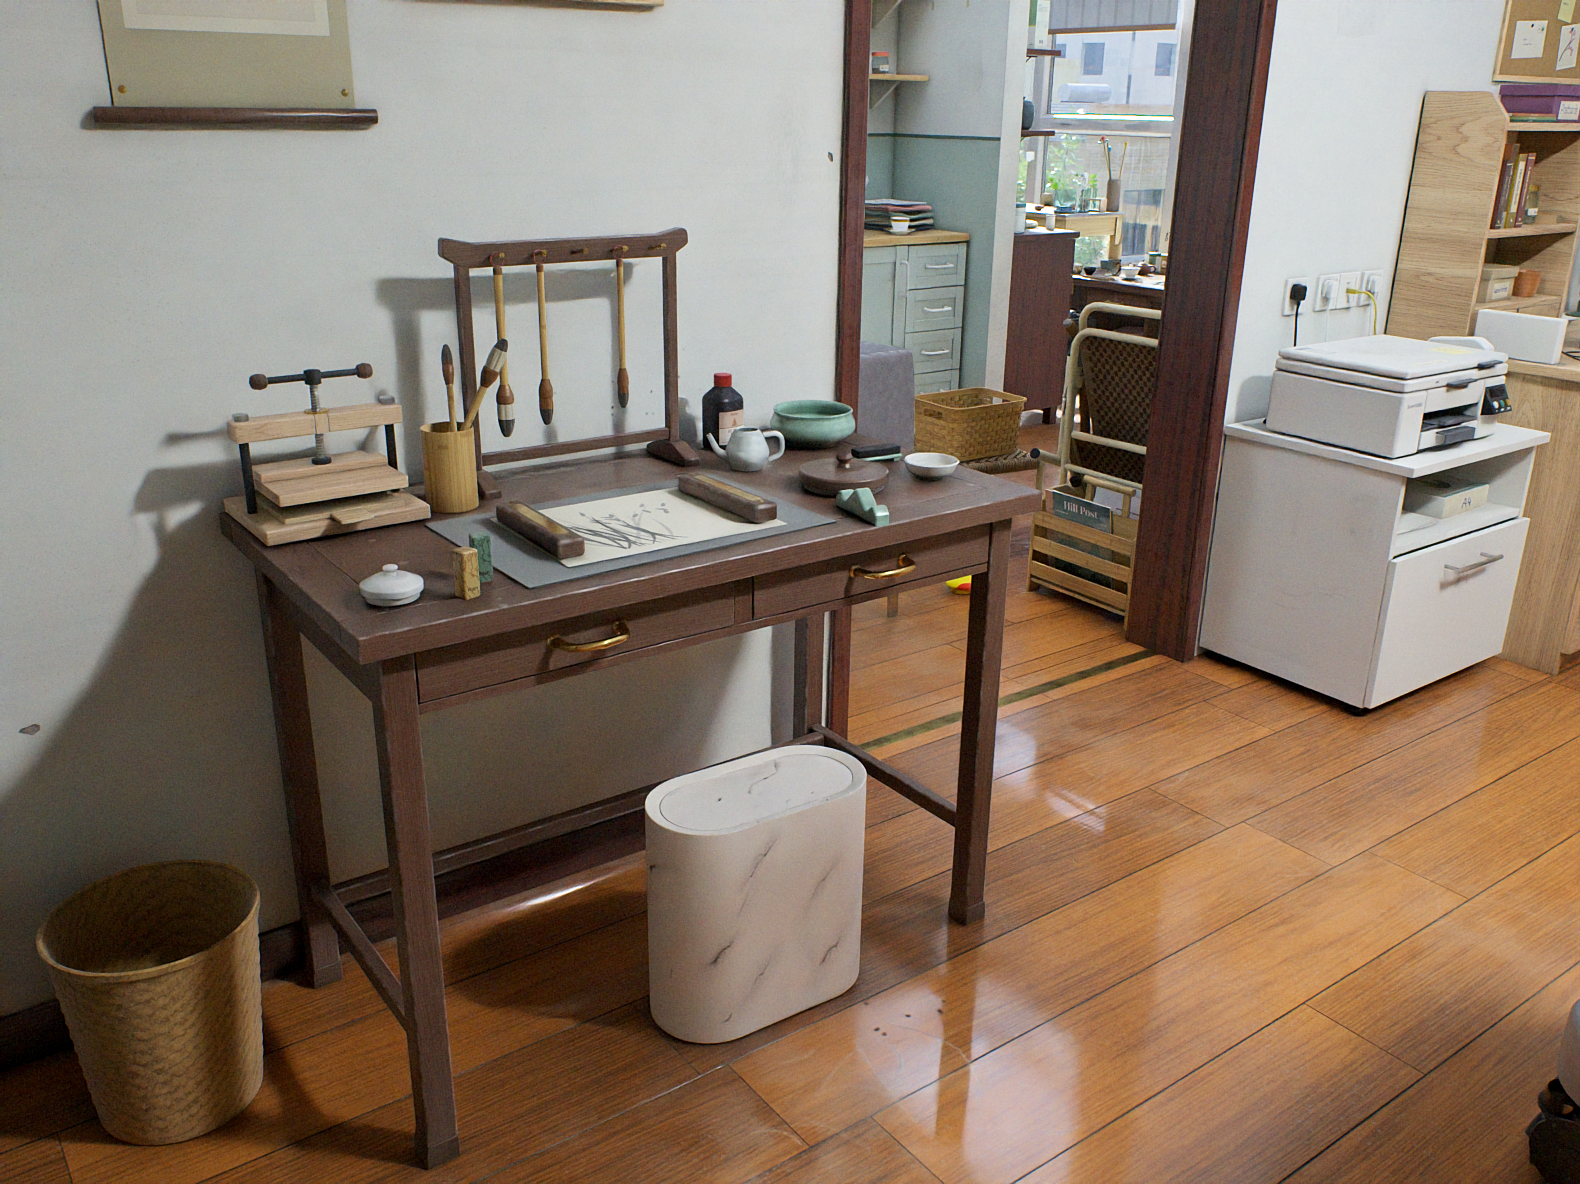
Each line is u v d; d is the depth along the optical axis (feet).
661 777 8.068
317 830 6.543
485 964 7.002
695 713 8.082
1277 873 7.953
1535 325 10.369
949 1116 5.998
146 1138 5.728
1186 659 10.970
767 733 8.483
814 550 5.815
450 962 7.014
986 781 7.146
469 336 6.201
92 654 5.919
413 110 6.068
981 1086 6.185
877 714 9.949
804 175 7.432
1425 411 9.456
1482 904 7.670
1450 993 6.889
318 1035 6.451
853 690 10.350
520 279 6.611
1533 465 10.630
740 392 7.598
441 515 6.063
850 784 6.525
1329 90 10.007
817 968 6.624
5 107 5.148
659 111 6.796
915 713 9.974
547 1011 6.648
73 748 5.986
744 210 7.266
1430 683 10.639
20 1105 5.970
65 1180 5.562
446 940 7.197
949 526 6.273
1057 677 10.645
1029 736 9.638
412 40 5.977
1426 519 10.109
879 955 7.129
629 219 6.871
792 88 7.224
